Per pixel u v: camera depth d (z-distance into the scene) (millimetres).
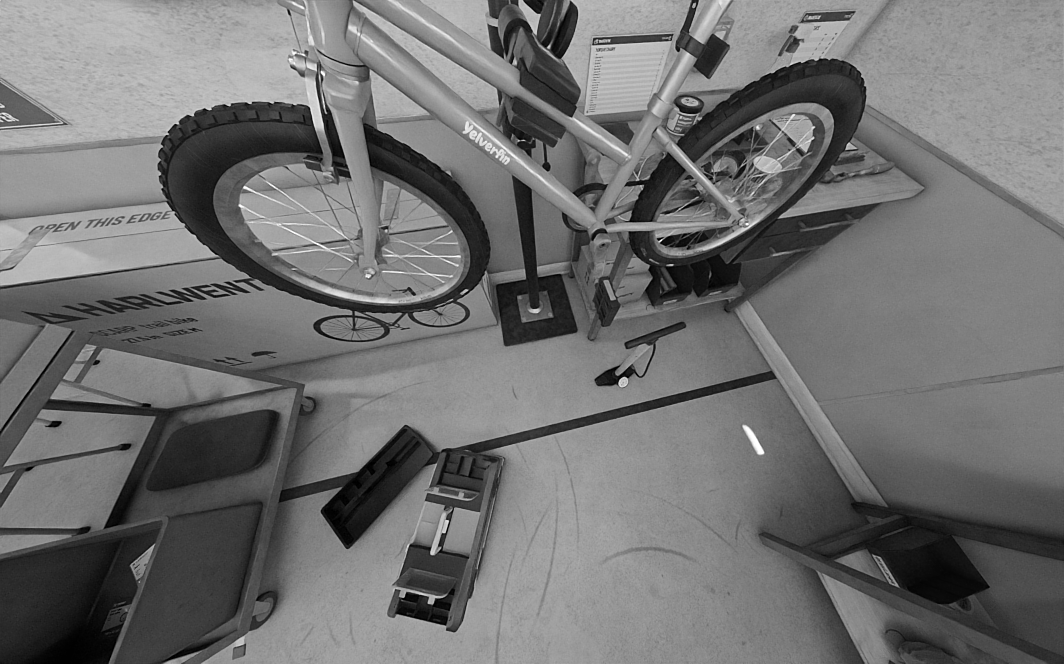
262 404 1172
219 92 675
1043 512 727
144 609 673
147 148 738
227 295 882
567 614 974
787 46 795
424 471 1182
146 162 765
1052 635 751
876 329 1001
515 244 1416
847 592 861
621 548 1068
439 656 917
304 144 292
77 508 1091
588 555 1056
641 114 958
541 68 279
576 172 1111
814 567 871
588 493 1156
